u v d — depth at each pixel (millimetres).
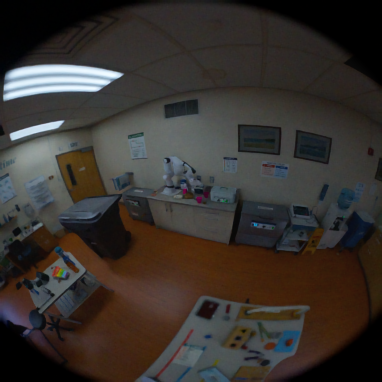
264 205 1816
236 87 1223
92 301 1037
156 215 2409
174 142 2103
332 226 1292
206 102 1526
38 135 1369
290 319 394
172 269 1737
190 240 2320
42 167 1783
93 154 3048
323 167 1291
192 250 2090
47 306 358
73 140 2348
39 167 1707
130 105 1833
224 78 989
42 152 1673
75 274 864
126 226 2769
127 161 2766
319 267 1233
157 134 2131
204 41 310
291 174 1605
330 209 1387
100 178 3472
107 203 1645
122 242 1955
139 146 2416
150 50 390
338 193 1305
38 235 1498
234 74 851
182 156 2195
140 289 1382
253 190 2011
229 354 253
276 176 1730
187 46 381
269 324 428
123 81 854
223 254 1951
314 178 1446
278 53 273
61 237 2244
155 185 2804
